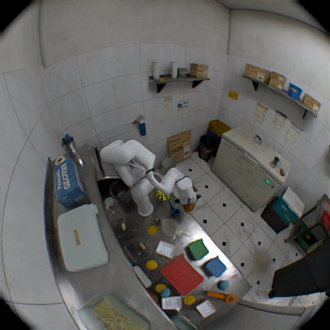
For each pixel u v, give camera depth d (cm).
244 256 131.8
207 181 225.6
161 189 61.7
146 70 121.0
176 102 174.2
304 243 93.6
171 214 97.0
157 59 117.3
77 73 83.3
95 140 142.0
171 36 101.9
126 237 83.6
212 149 241.0
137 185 78.2
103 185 107.6
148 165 62.3
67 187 39.3
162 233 86.6
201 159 263.6
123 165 72.2
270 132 160.0
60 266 24.5
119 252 31.7
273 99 131.2
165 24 87.3
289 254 111.5
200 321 38.7
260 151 152.6
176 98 169.5
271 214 149.4
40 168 44.0
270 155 147.4
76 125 116.2
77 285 21.6
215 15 91.1
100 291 22.1
